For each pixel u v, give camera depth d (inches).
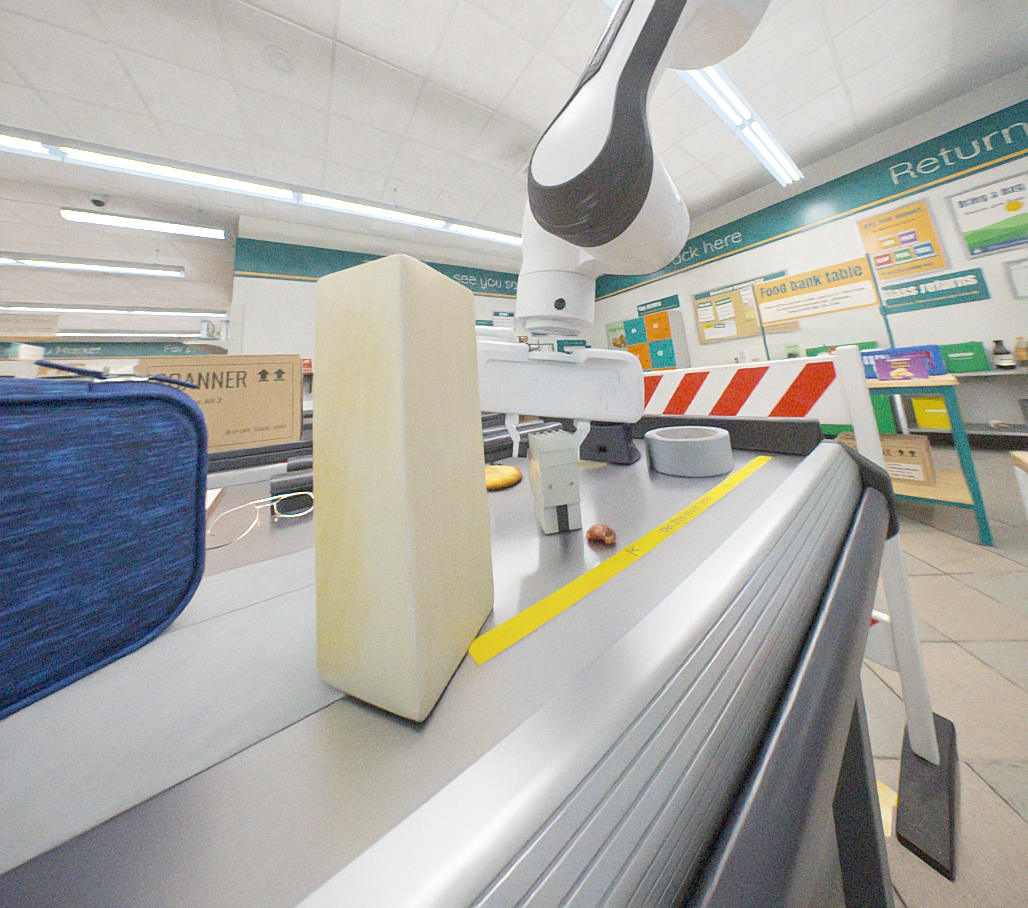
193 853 3.10
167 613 6.67
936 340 101.90
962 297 96.92
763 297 96.14
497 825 2.82
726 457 14.58
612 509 12.04
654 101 95.36
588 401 12.31
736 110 86.84
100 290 195.06
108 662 5.68
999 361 87.91
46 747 4.15
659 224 9.31
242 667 5.65
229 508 14.86
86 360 285.74
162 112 80.58
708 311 171.51
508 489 15.59
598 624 6.31
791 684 5.37
